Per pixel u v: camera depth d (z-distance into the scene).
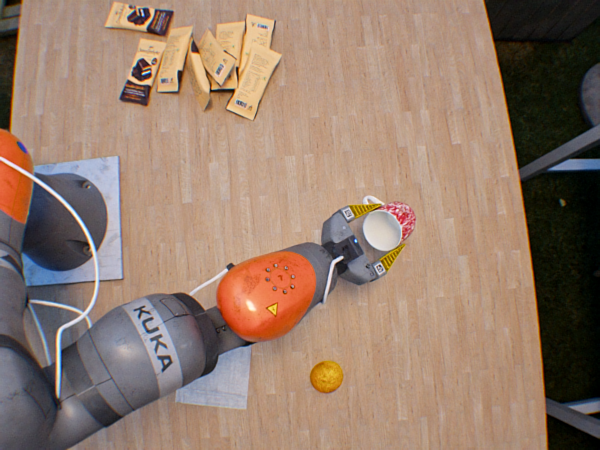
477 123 1.130
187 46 1.105
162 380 0.557
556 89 2.080
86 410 0.534
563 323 1.940
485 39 1.160
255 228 1.090
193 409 1.036
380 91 1.136
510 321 1.070
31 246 0.879
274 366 1.051
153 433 1.028
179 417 1.033
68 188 0.966
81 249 1.038
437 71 1.145
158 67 1.126
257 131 1.119
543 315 1.959
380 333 1.064
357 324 1.065
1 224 0.624
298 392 1.045
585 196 2.019
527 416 1.042
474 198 1.106
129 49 1.143
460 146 1.121
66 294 1.064
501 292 1.078
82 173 1.084
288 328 0.690
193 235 1.086
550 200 2.008
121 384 0.534
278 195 1.100
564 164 1.807
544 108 2.070
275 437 1.031
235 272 0.659
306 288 0.695
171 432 1.029
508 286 1.080
